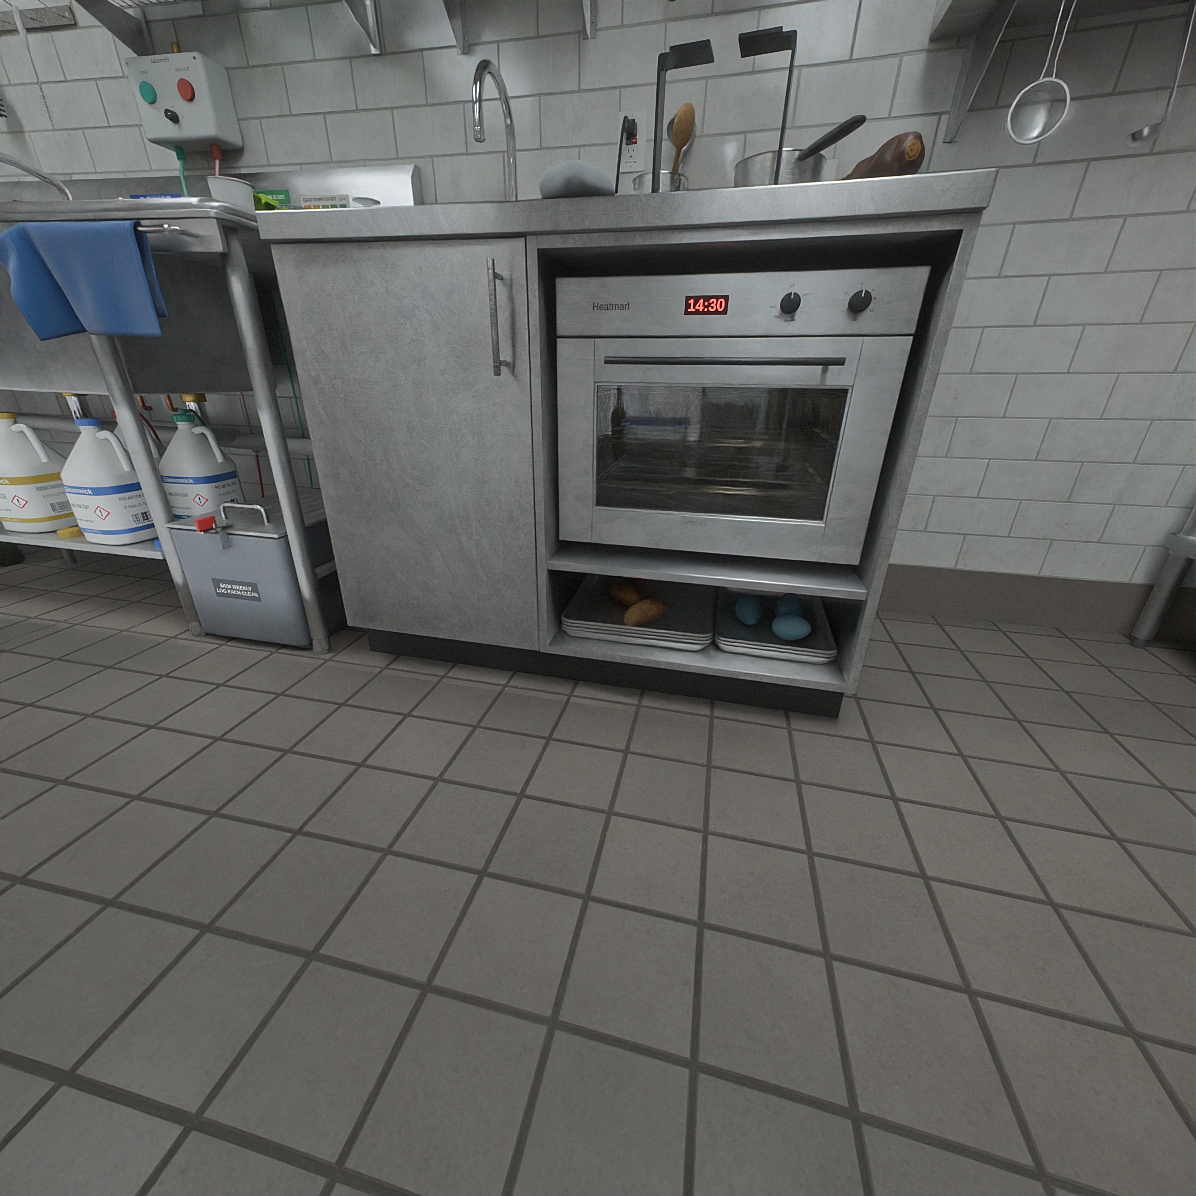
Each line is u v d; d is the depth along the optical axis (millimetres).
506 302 895
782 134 812
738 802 898
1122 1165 509
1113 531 1407
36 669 1261
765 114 1247
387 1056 569
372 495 1103
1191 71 1085
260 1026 596
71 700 1149
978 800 914
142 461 1228
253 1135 515
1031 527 1446
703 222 773
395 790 914
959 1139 519
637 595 1240
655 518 1029
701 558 1102
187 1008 612
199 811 873
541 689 1201
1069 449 1360
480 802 890
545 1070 559
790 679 1043
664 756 1000
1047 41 1110
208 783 927
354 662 1302
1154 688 1246
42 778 941
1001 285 1267
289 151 1517
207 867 776
